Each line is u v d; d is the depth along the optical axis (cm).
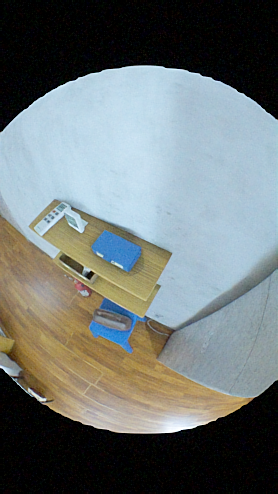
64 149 39.0
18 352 118.3
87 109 25.5
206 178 28.9
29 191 73.5
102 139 31.9
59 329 143.2
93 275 72.9
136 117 24.5
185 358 62.6
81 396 105.3
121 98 21.3
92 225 57.6
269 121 11.7
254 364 19.4
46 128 33.6
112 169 38.4
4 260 176.9
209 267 49.5
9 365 85.7
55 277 171.8
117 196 45.6
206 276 53.9
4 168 69.4
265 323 25.0
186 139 24.5
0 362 67.3
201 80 11.7
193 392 113.5
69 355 130.3
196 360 49.5
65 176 49.1
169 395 113.0
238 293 51.7
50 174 52.1
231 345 33.9
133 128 26.9
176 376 125.1
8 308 144.9
